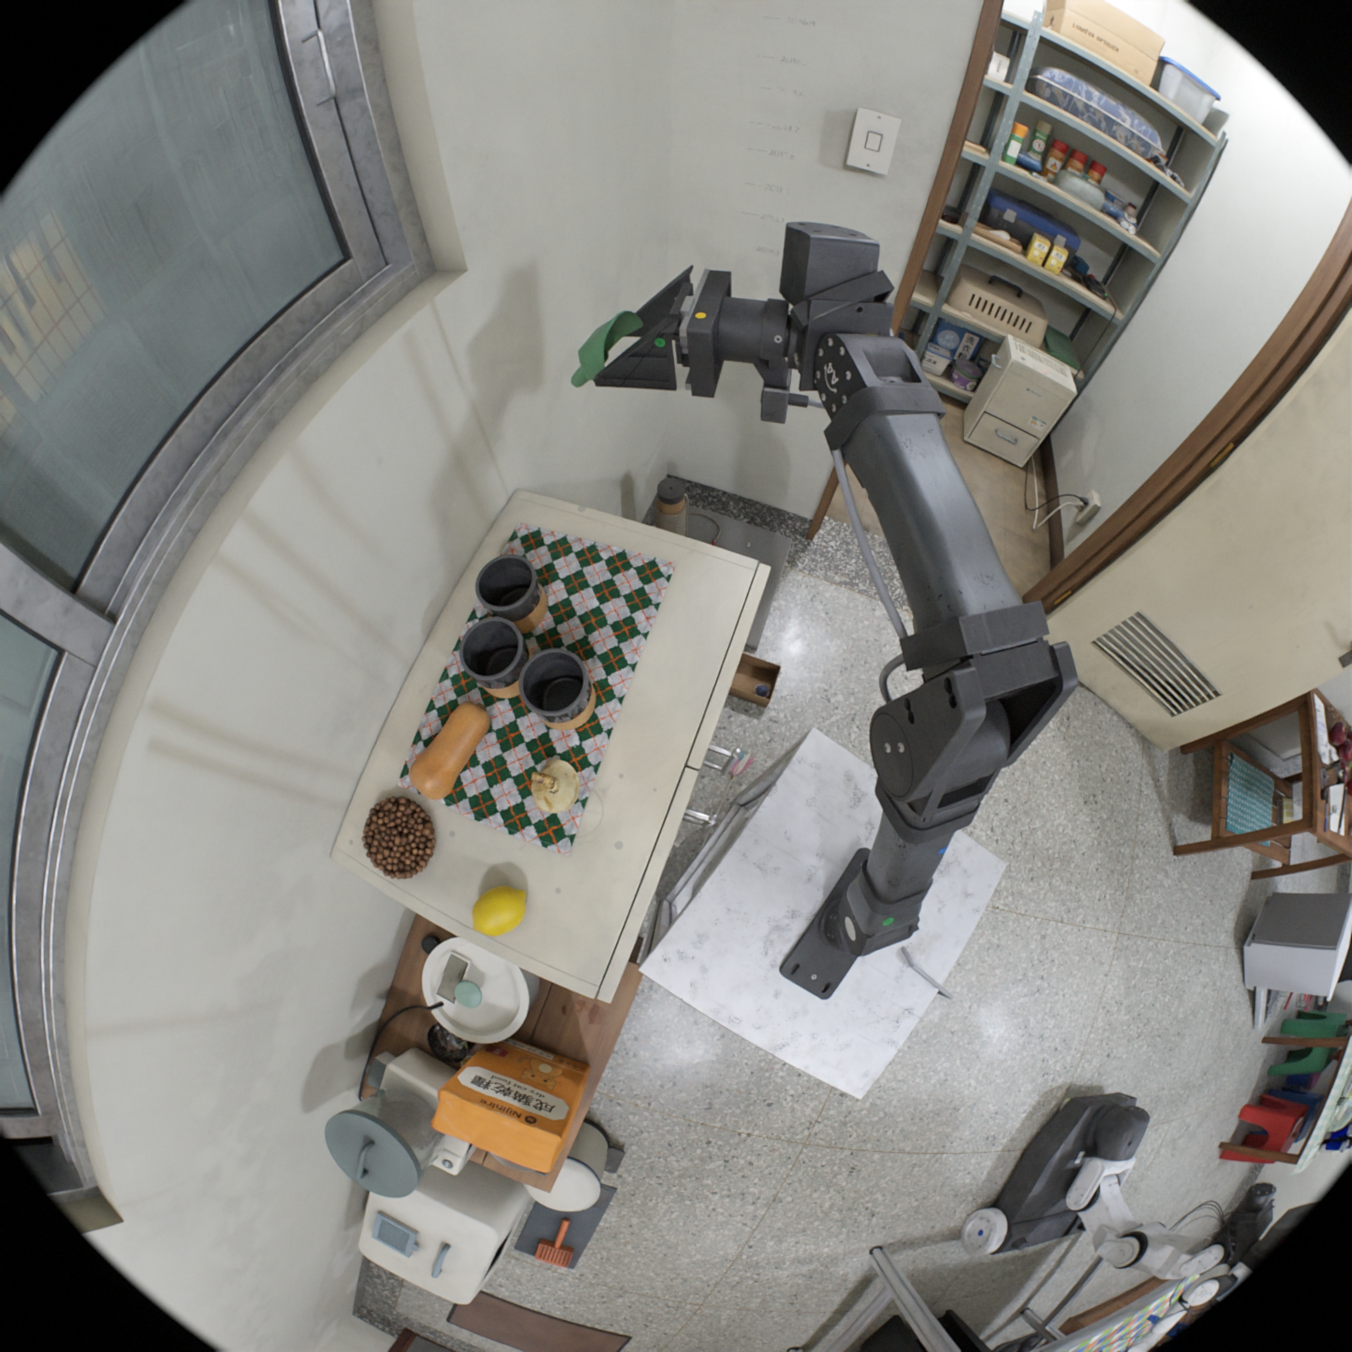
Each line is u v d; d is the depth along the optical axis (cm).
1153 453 108.0
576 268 63.4
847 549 166.9
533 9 20.4
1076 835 132.9
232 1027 35.7
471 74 23.6
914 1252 77.6
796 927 55.7
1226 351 66.4
